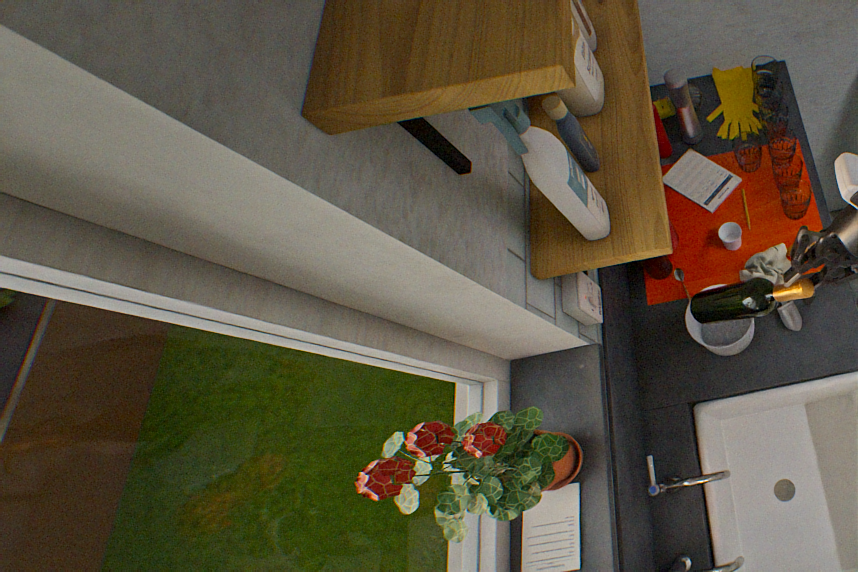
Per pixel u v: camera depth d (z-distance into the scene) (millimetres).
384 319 529
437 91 327
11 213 274
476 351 683
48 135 245
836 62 1303
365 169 374
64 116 237
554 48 332
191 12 269
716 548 868
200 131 261
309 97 329
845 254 524
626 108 703
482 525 648
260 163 291
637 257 626
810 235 497
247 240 356
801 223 1075
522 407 736
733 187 1111
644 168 662
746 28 1145
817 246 513
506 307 566
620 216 636
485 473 504
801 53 1250
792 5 1110
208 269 367
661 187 651
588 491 686
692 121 1104
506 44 336
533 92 343
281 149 307
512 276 568
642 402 950
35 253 280
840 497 1114
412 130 431
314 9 356
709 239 1075
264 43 310
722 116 1201
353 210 354
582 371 752
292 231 356
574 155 625
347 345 485
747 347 978
